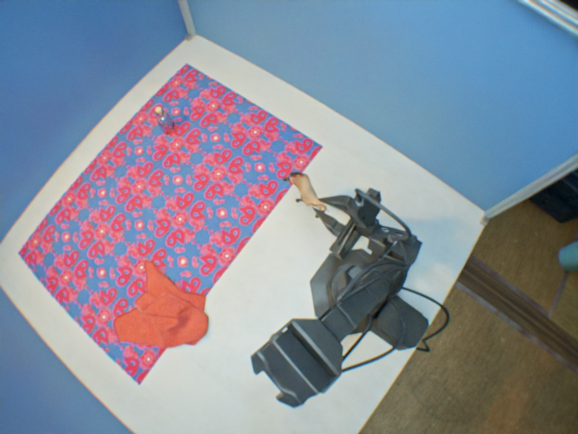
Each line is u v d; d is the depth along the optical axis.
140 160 0.914
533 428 1.326
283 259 0.838
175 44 1.018
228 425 0.728
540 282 1.530
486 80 0.548
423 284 0.819
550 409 1.348
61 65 0.714
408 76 0.671
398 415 1.373
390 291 0.521
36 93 0.698
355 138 0.931
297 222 0.864
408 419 1.366
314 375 0.415
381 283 0.521
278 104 0.963
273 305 0.807
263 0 0.733
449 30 0.514
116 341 0.778
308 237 0.853
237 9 0.816
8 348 0.617
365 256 0.830
